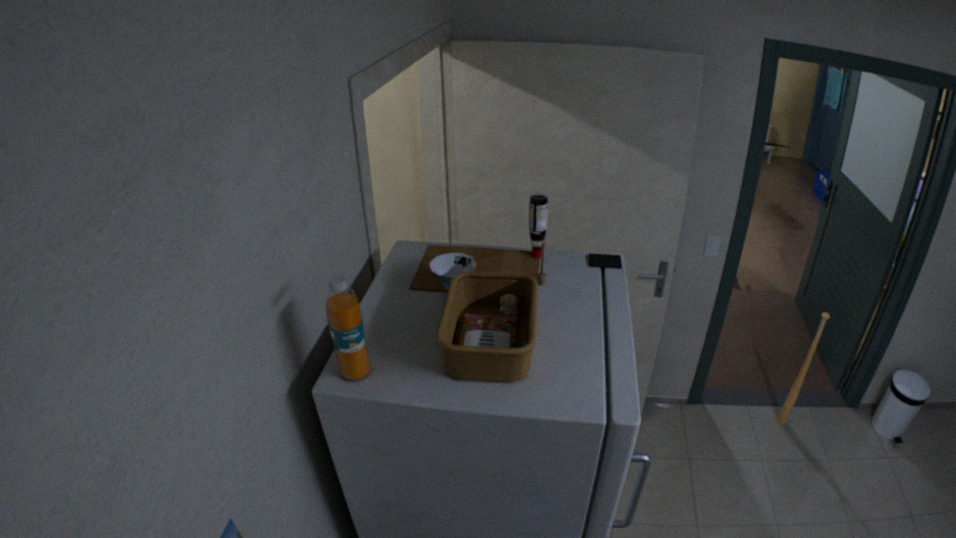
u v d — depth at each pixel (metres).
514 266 1.370
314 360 1.185
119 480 0.577
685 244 2.664
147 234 0.635
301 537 1.120
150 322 0.649
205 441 0.776
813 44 2.032
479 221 2.658
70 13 0.450
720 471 2.749
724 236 2.602
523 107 2.319
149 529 0.626
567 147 2.375
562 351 1.096
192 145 0.712
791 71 6.382
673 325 2.931
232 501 0.847
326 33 1.102
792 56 2.081
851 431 2.868
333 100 1.182
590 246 2.608
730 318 3.928
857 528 2.289
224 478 0.826
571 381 1.021
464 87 2.322
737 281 4.353
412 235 2.900
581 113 2.281
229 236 0.830
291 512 1.074
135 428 0.615
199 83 0.707
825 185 5.768
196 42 0.683
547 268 1.365
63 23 0.444
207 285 0.778
